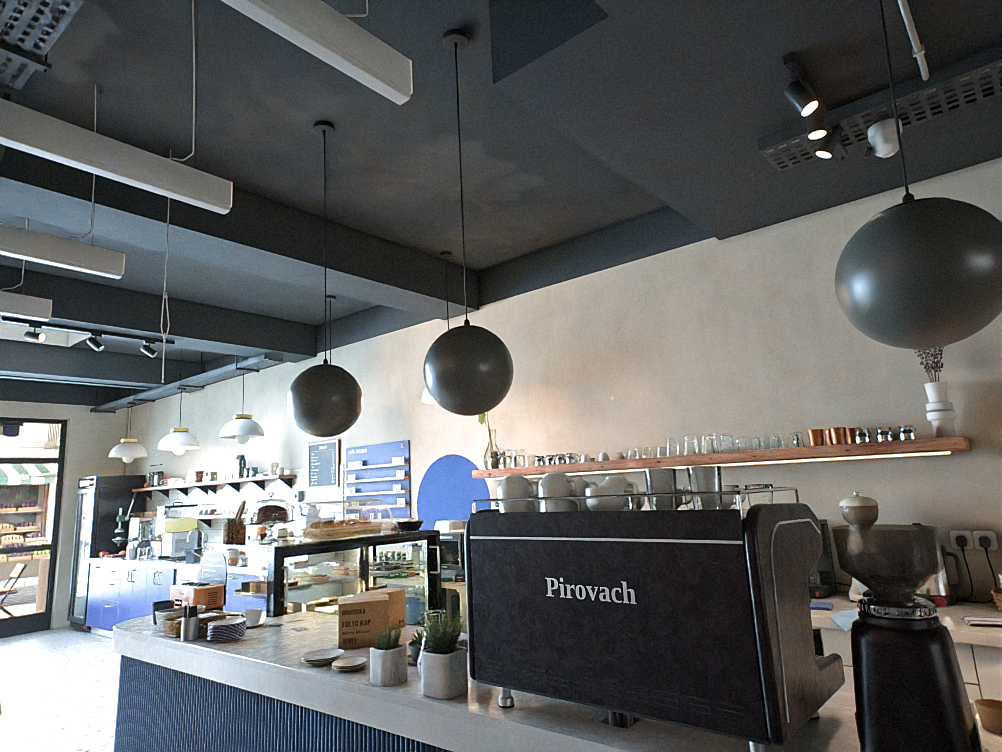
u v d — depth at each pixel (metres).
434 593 4.181
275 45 2.570
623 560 1.500
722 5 2.013
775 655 1.294
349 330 6.288
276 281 5.274
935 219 1.338
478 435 5.051
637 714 1.445
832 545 3.375
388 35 2.537
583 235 4.590
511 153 3.442
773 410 3.628
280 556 3.370
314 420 2.751
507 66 2.294
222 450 7.670
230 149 3.296
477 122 3.143
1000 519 2.962
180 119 3.032
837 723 1.559
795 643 1.392
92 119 3.016
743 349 3.770
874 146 2.583
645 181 3.121
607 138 2.722
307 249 3.994
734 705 1.312
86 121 3.030
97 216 3.253
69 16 2.226
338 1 2.360
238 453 7.424
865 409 3.339
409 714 1.877
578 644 1.556
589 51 2.183
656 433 4.071
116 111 2.960
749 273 3.793
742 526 1.342
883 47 2.258
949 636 1.201
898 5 2.067
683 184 3.174
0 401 8.469
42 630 8.549
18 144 1.733
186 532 7.573
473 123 3.150
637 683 1.450
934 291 1.322
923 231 1.335
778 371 3.632
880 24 2.145
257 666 2.409
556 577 1.615
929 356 3.065
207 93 2.850
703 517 1.388
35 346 6.856
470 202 3.995
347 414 2.799
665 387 4.062
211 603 3.420
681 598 1.403
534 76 2.296
